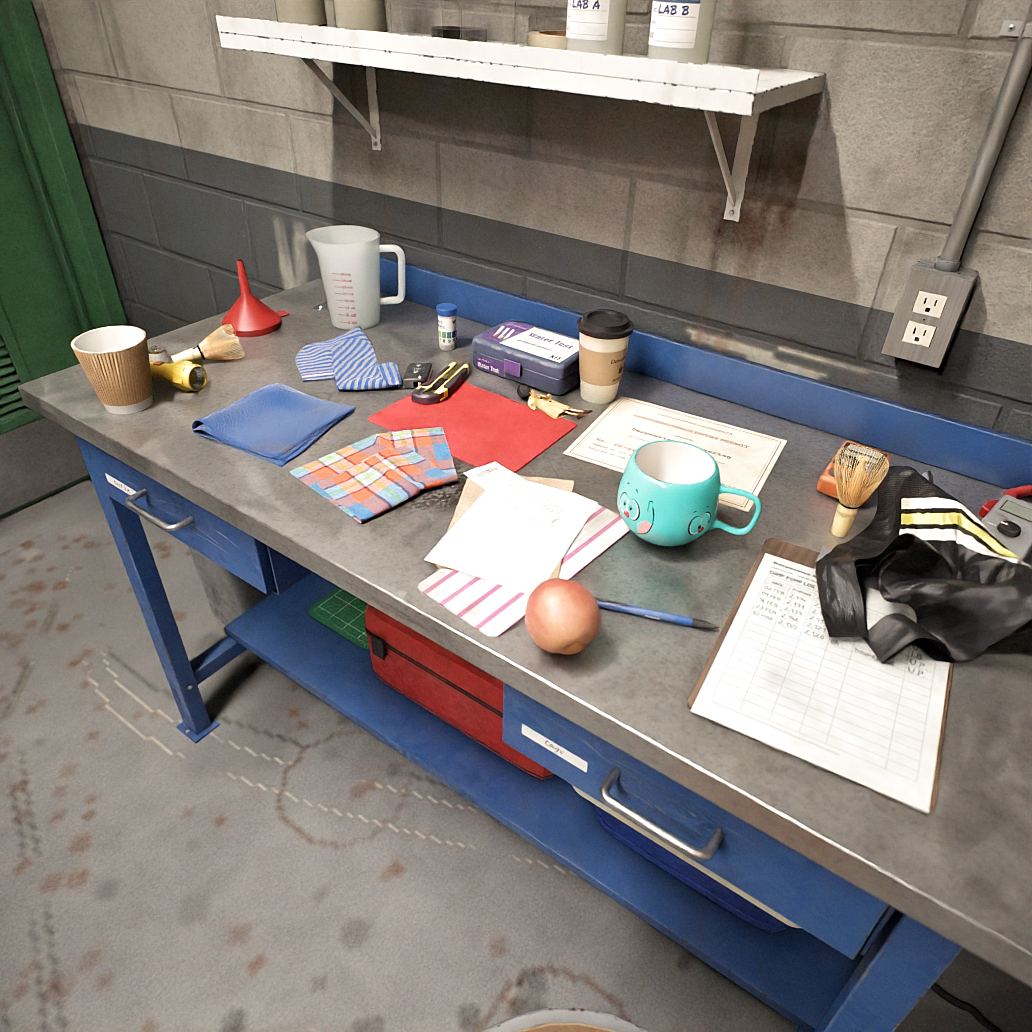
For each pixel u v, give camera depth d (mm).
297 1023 1303
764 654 798
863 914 699
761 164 1070
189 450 1100
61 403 1202
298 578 1167
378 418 1184
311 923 1437
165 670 1662
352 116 1461
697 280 1210
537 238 1348
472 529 955
